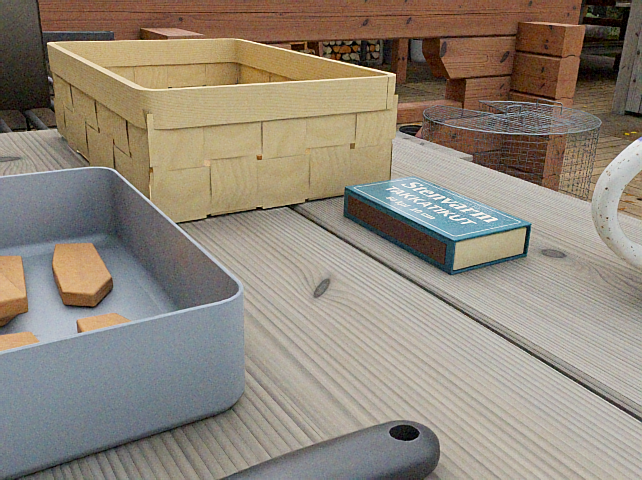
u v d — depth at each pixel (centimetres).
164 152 43.9
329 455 22.0
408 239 42.3
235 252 41.8
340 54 732.5
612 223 35.3
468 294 37.2
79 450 23.5
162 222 33.2
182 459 24.1
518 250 42.0
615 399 28.8
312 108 48.2
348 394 28.1
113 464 23.8
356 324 33.7
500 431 26.1
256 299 35.9
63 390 22.5
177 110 43.2
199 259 29.5
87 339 22.3
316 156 50.0
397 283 38.3
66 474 23.3
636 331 33.9
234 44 74.2
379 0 250.6
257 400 27.5
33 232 39.9
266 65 69.0
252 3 226.1
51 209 40.0
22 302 31.2
